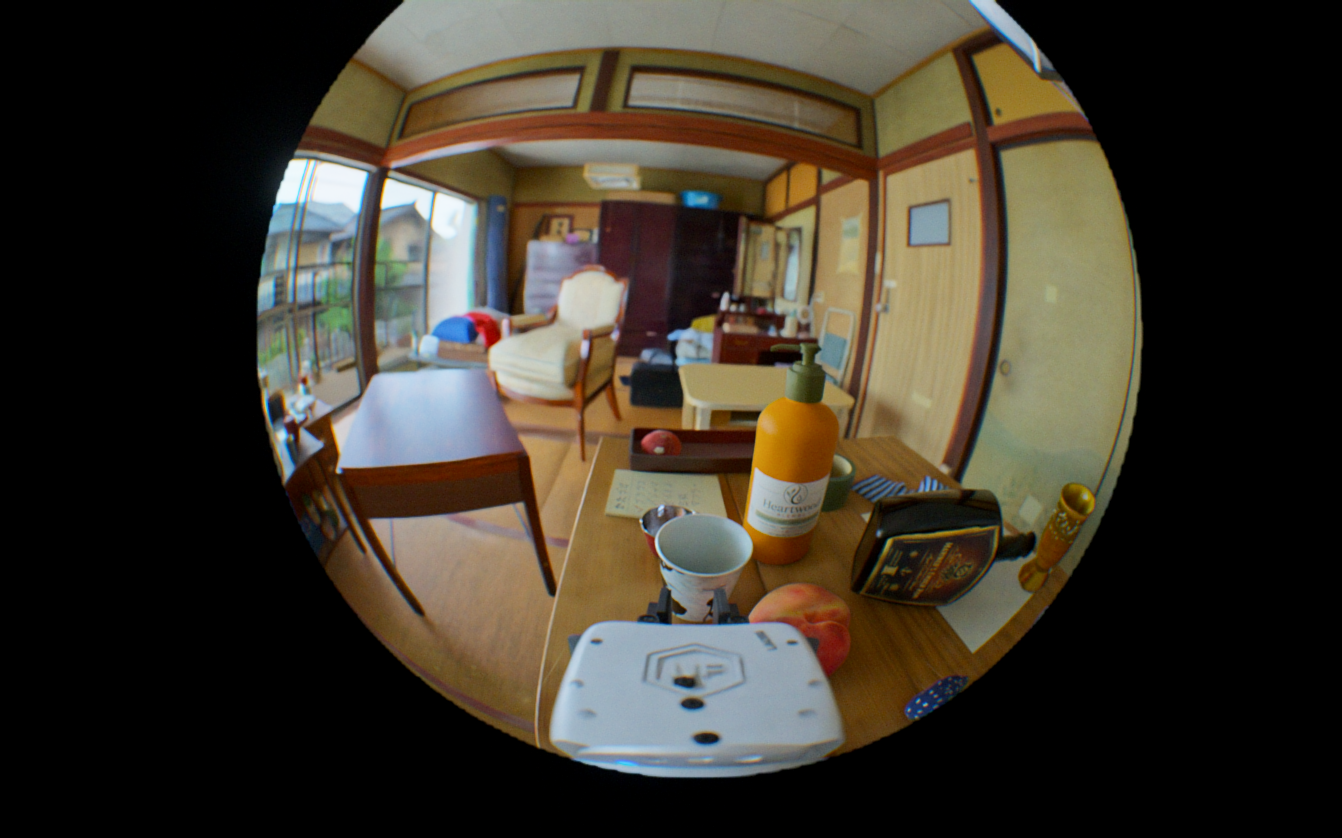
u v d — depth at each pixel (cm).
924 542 19.3
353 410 141.8
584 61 154.3
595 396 182.0
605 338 203.3
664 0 109.1
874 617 20.7
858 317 214.0
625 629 10.9
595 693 5.8
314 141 45.6
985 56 68.1
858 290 215.1
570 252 391.5
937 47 94.2
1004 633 8.6
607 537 32.7
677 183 433.0
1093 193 36.4
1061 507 14.4
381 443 52.9
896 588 20.2
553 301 398.6
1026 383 84.0
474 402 90.7
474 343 208.3
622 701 5.5
